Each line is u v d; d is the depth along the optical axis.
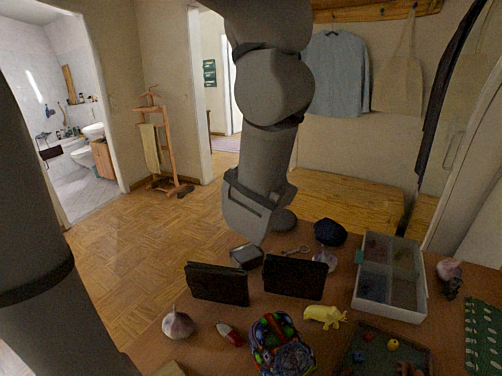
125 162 2.689
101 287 1.518
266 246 0.593
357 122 1.710
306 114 1.889
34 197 0.090
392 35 1.297
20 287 0.090
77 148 3.632
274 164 0.278
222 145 4.230
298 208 1.824
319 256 0.496
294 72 0.214
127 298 1.449
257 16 0.162
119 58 2.210
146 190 2.848
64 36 3.029
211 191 2.741
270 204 0.302
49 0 1.607
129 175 2.786
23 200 0.085
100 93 2.167
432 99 1.181
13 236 0.084
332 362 0.329
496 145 0.540
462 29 0.962
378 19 1.278
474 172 0.592
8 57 2.974
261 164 0.278
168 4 1.955
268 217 0.314
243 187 0.311
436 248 0.754
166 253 1.856
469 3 1.093
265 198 0.309
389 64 1.343
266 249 0.583
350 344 0.348
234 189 0.331
